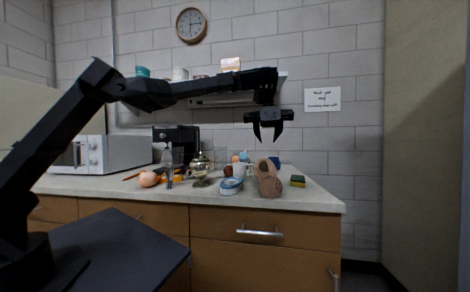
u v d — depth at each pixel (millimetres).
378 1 899
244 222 468
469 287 305
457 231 581
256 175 540
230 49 1059
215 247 487
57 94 926
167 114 1159
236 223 472
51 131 178
